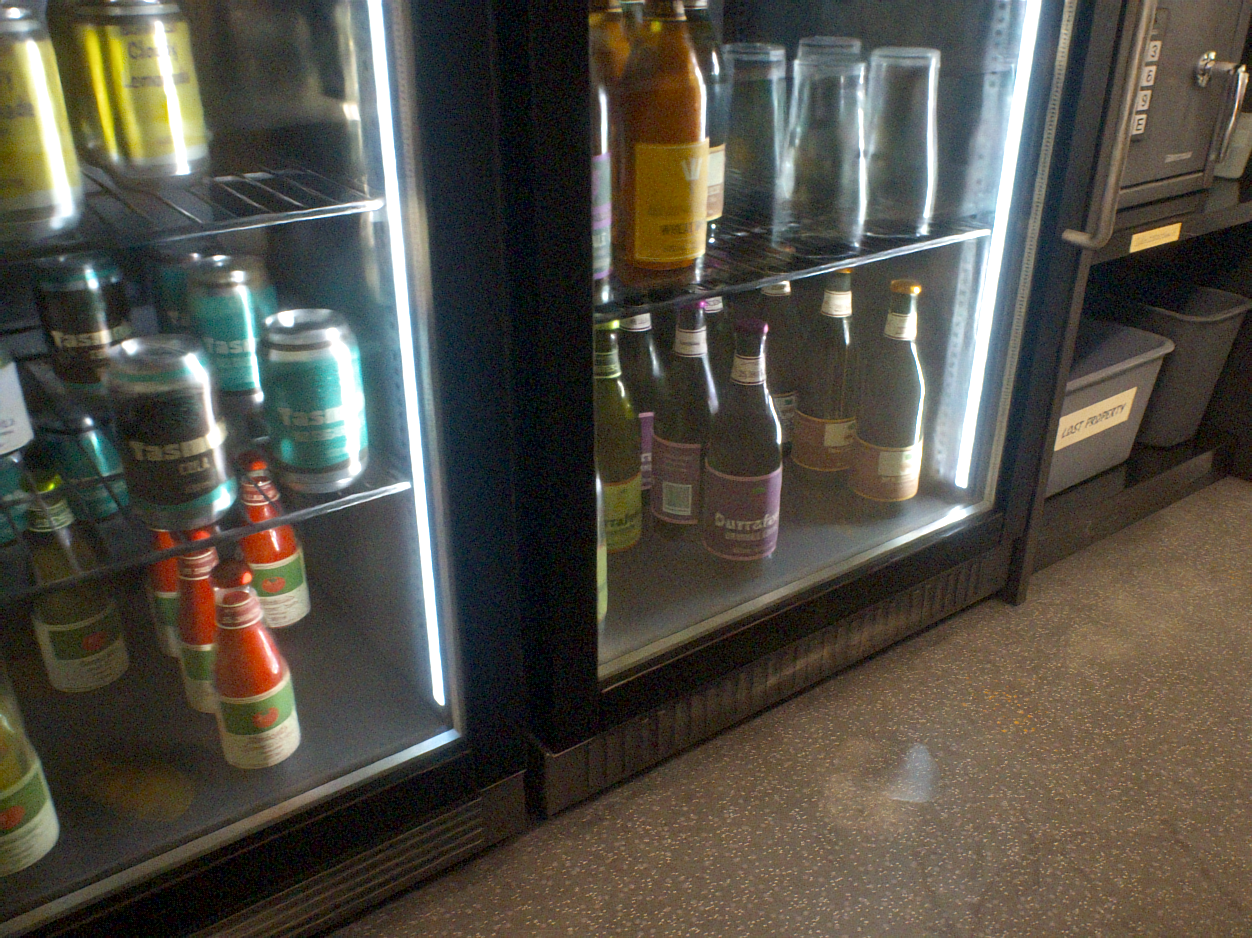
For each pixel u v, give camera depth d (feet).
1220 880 2.902
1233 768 3.286
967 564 3.817
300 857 2.483
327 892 2.616
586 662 2.805
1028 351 3.518
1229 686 3.637
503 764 2.761
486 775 2.739
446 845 2.796
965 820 3.092
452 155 2.084
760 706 3.394
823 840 3.023
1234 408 4.923
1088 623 3.960
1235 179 4.481
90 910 2.242
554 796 2.979
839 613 3.395
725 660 3.142
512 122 2.221
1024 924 2.773
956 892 2.863
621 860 2.956
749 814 3.110
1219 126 3.974
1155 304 4.995
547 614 2.682
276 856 2.441
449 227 2.135
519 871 2.921
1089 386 4.183
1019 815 3.110
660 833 3.044
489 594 2.532
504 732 2.722
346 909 2.666
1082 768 3.283
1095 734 3.420
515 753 2.772
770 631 3.219
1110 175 3.192
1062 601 4.087
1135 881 2.898
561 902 2.830
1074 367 4.858
